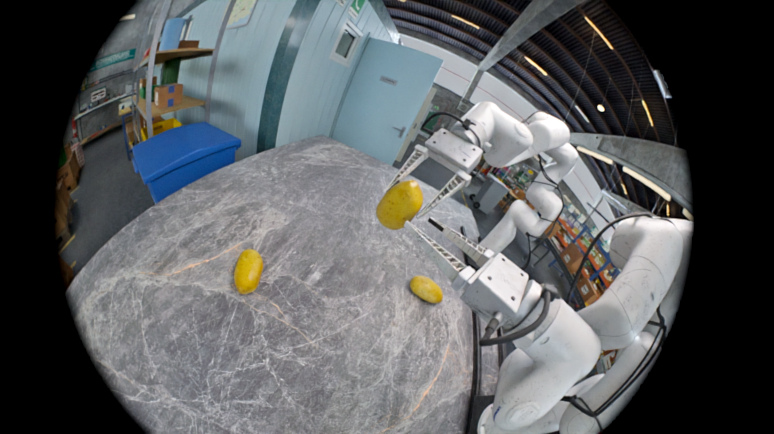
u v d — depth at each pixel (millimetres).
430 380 275
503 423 57
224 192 464
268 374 193
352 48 1465
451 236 250
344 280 427
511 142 271
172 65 445
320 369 242
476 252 218
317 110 1688
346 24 1091
